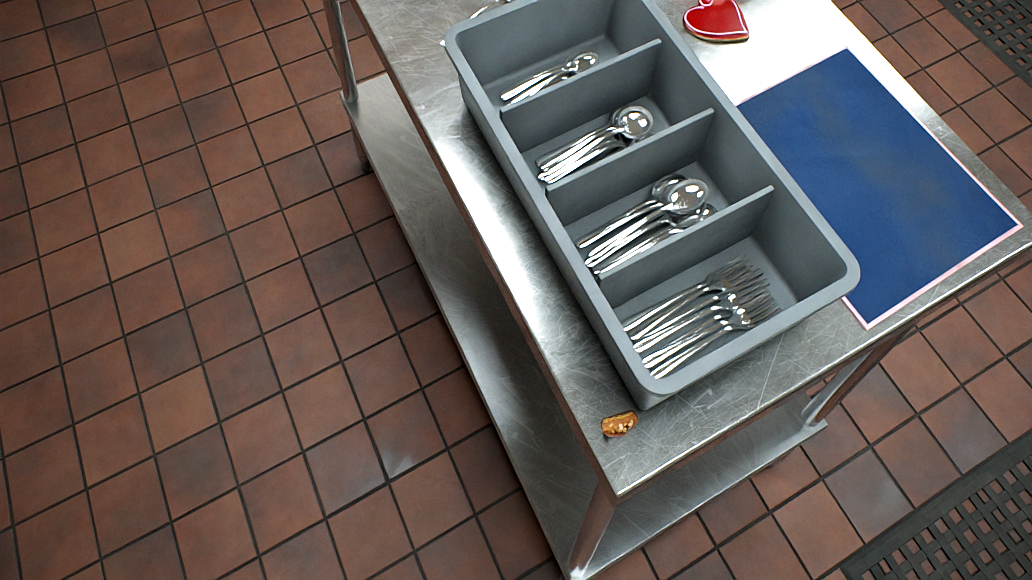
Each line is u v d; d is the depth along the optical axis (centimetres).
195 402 178.9
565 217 93.2
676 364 85.3
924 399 184.2
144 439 174.4
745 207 86.9
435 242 170.6
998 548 168.0
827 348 88.5
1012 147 222.4
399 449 174.6
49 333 186.2
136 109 220.4
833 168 100.7
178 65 228.9
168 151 213.5
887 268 93.5
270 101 223.3
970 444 179.1
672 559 164.8
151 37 234.0
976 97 231.5
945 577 164.2
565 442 149.2
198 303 191.6
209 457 172.8
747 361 87.4
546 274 92.2
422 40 110.4
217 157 213.0
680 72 97.8
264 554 163.5
